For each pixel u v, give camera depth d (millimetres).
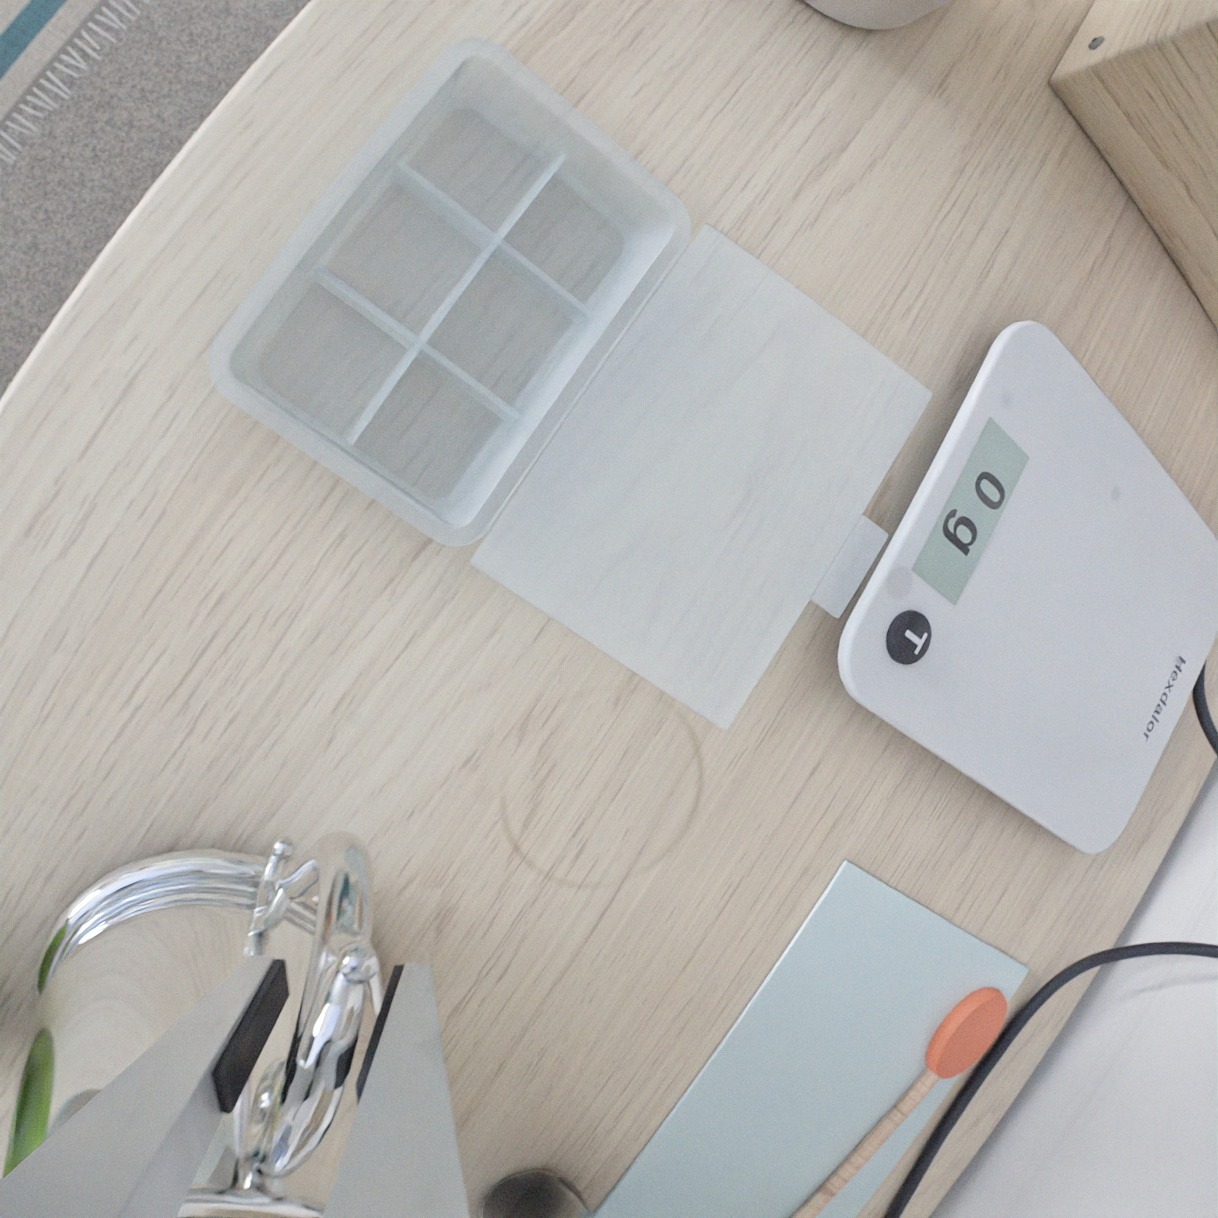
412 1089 107
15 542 192
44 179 786
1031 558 291
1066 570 299
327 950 123
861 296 270
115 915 195
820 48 251
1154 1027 359
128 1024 149
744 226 251
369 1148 95
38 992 197
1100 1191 331
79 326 191
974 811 325
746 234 252
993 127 281
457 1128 263
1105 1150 341
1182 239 311
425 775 241
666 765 269
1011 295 294
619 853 268
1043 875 349
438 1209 86
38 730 201
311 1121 111
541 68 222
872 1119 334
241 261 203
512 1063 266
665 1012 285
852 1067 323
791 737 285
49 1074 140
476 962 256
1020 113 285
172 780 215
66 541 197
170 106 821
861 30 256
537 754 253
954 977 336
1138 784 338
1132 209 313
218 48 827
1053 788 315
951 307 284
